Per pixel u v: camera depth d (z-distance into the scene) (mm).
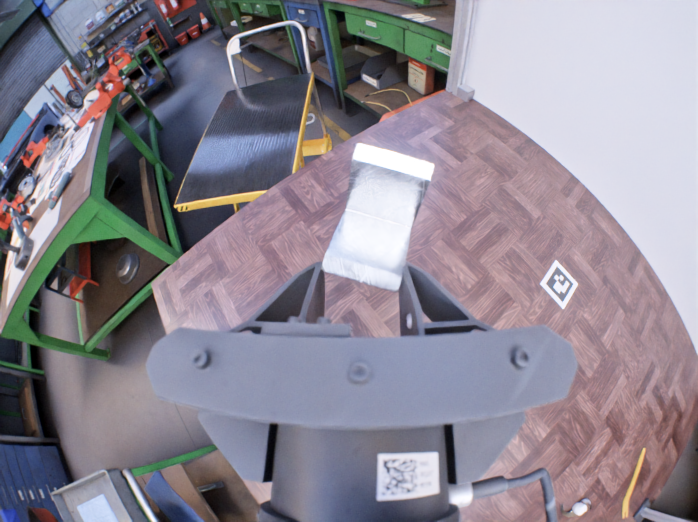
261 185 767
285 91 976
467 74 603
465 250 476
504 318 417
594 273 415
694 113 128
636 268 395
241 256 530
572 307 400
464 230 492
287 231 538
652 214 336
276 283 497
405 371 53
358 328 446
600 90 310
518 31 377
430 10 779
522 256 456
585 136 417
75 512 260
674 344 295
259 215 564
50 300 1558
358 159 111
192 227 1554
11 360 1074
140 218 1384
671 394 250
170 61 3350
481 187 526
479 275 454
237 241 546
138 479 565
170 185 1765
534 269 442
